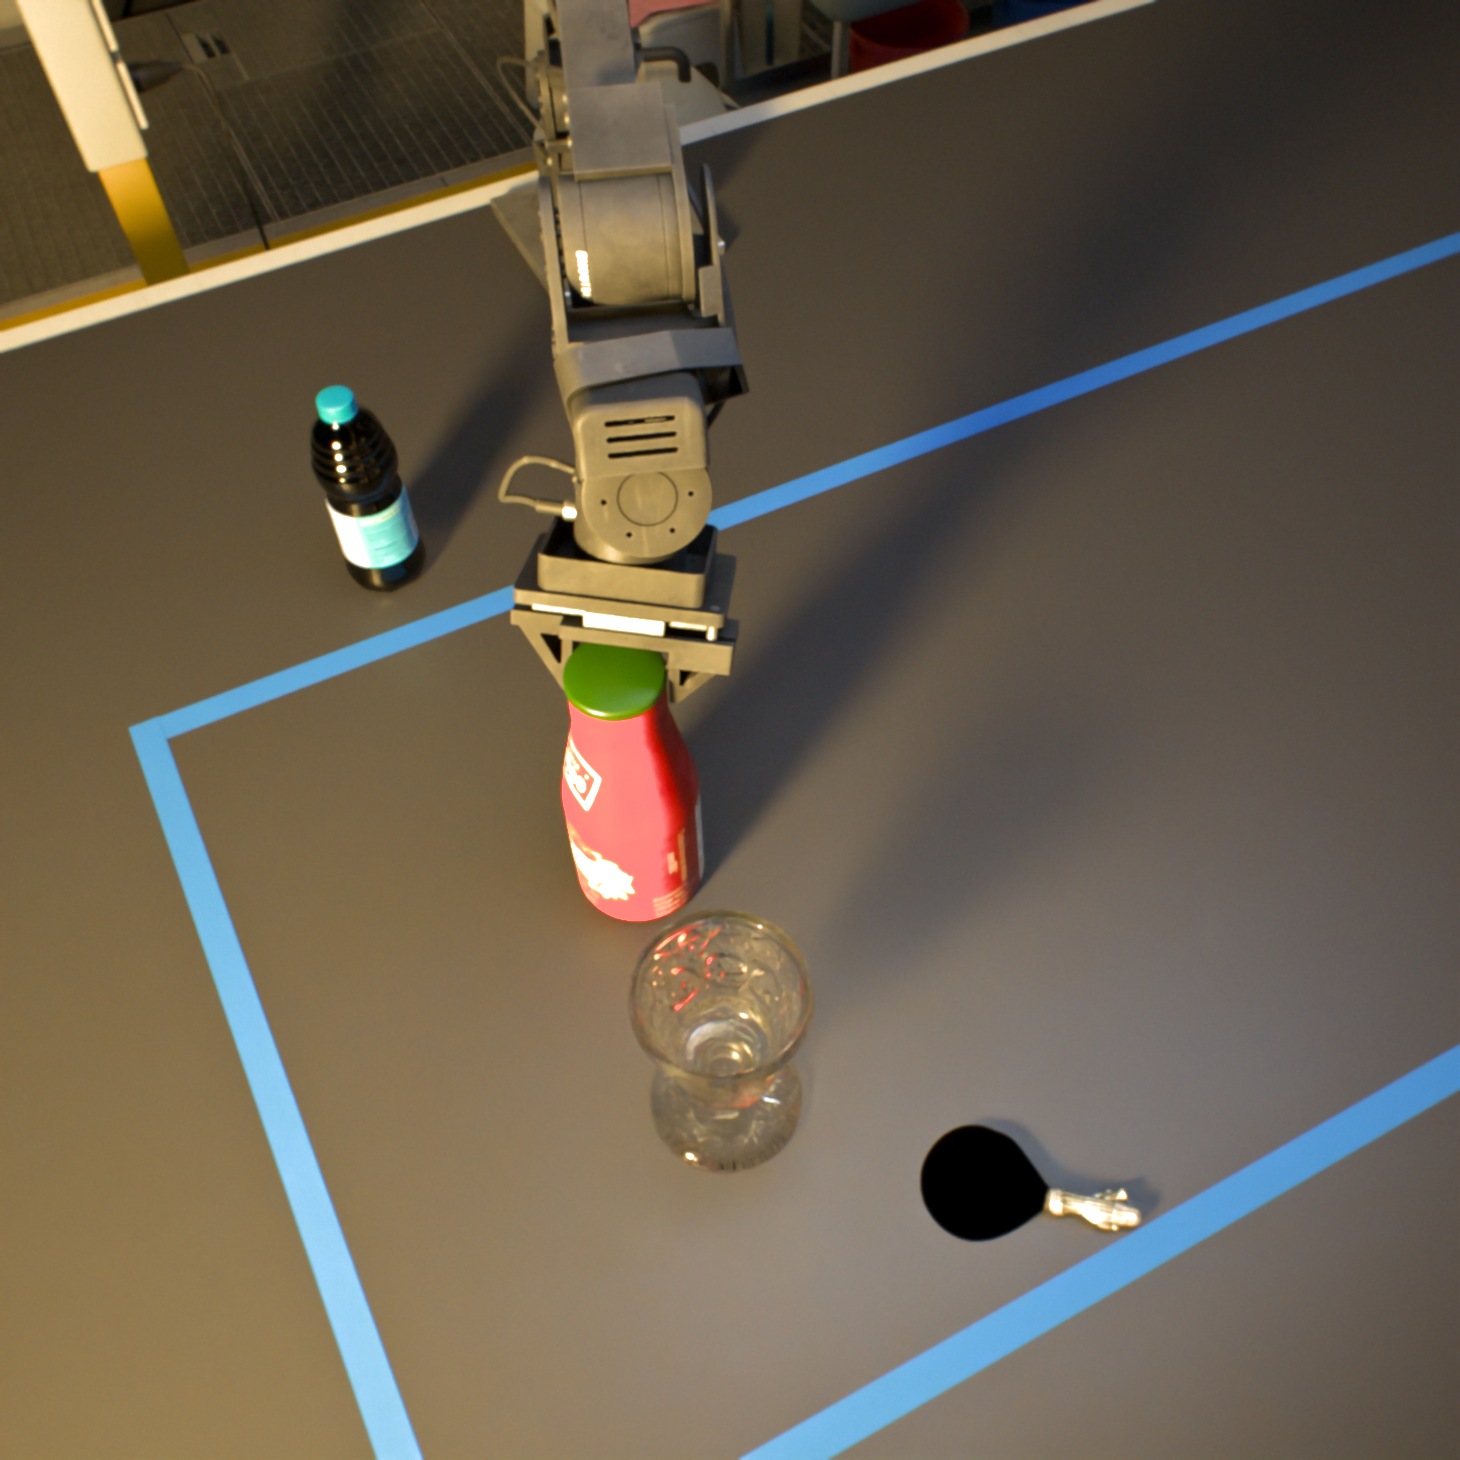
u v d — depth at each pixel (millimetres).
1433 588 1022
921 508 1076
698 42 2747
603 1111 807
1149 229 1271
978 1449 703
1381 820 910
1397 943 860
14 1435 714
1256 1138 792
